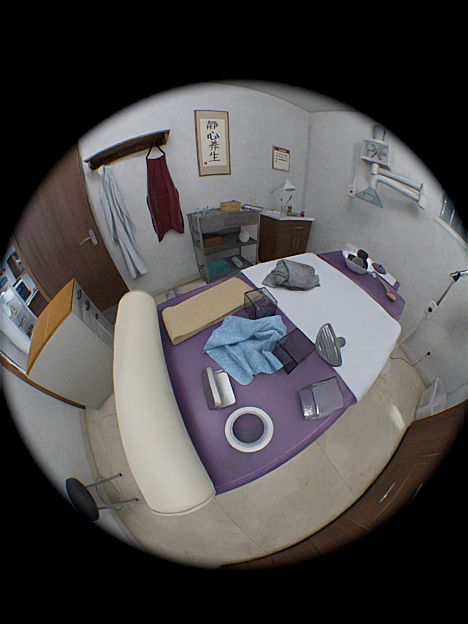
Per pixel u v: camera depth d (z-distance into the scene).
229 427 0.254
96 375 0.717
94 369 0.692
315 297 0.548
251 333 0.405
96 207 0.564
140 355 0.273
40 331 0.345
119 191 0.603
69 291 0.565
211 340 0.393
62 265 0.580
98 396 0.760
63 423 0.388
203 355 0.410
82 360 0.588
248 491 0.524
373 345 0.398
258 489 0.531
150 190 0.724
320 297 0.549
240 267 1.606
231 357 0.403
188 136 0.473
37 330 0.351
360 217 0.974
